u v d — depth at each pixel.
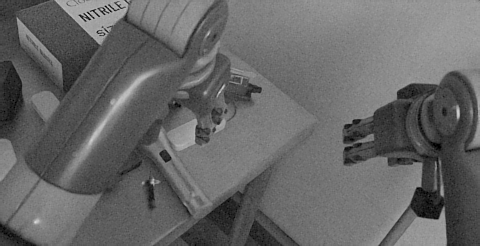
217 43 0.475
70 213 0.402
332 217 1.326
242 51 1.270
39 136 0.407
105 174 0.413
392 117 0.534
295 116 0.855
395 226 1.006
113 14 0.833
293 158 1.324
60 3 0.826
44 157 0.395
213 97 0.533
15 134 0.729
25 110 0.759
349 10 1.010
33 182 0.391
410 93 0.556
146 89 0.408
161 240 0.670
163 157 0.707
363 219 1.252
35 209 0.389
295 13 1.104
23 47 0.834
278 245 1.481
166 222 0.684
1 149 0.695
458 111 0.428
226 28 1.271
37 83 0.797
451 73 0.449
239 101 0.853
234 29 1.254
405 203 1.139
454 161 0.440
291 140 0.822
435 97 0.460
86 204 0.412
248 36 1.232
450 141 0.445
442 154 0.457
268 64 1.230
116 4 0.851
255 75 0.837
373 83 1.050
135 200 0.697
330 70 1.110
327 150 1.228
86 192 0.406
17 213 0.387
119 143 0.410
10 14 0.845
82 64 0.780
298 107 0.870
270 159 0.798
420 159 0.538
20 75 0.801
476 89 0.419
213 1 0.414
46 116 0.744
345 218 1.294
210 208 0.690
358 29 1.016
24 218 0.387
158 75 0.410
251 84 0.851
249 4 1.182
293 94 1.219
